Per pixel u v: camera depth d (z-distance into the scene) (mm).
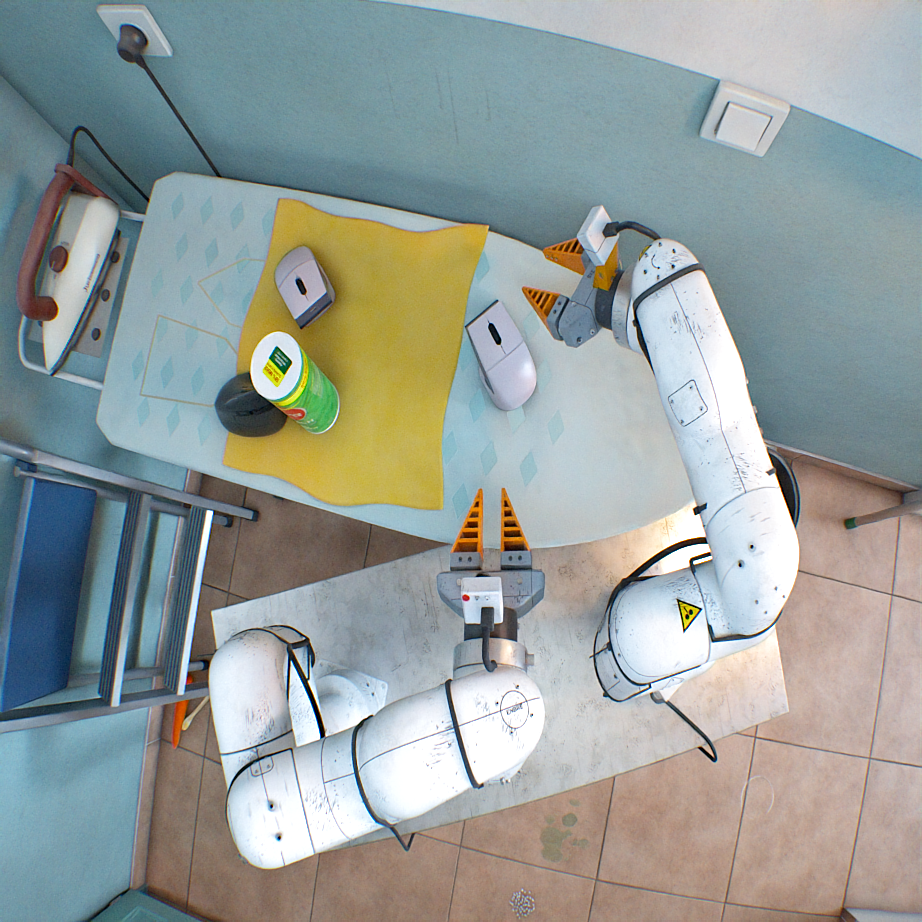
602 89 651
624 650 586
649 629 570
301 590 1045
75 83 806
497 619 560
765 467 531
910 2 426
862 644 1701
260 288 900
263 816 474
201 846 1649
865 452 1530
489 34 614
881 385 1131
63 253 844
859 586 1721
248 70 740
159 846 1648
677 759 1674
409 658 1033
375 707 998
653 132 693
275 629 687
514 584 631
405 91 732
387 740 491
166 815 1658
